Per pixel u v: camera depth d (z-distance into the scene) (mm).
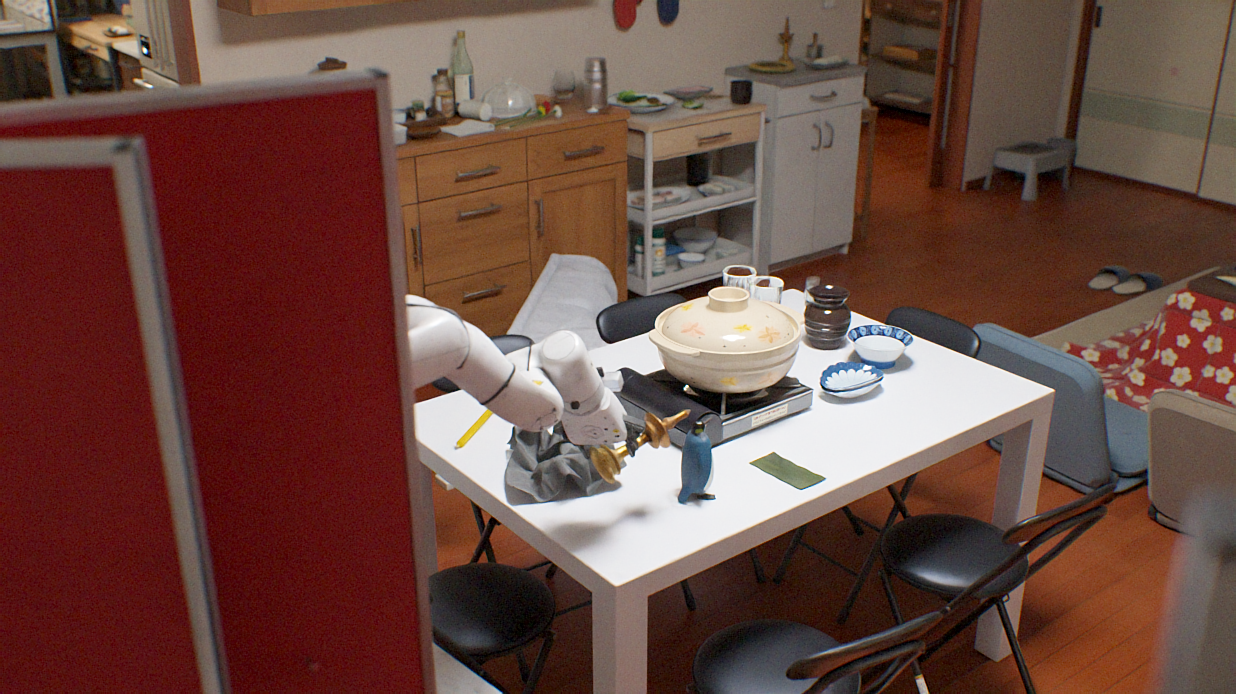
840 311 2833
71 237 900
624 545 2108
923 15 7724
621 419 2033
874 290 5221
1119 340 4644
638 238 4833
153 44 4345
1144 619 3077
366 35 4221
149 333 936
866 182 5762
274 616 1276
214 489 1194
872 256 5625
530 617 2349
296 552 1262
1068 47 6783
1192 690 420
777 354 2427
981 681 2858
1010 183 6739
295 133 1111
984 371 2765
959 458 3852
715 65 5243
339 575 1297
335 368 1211
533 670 2369
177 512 996
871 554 3049
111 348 937
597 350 2879
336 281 1179
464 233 4239
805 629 2310
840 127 5338
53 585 1012
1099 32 6666
